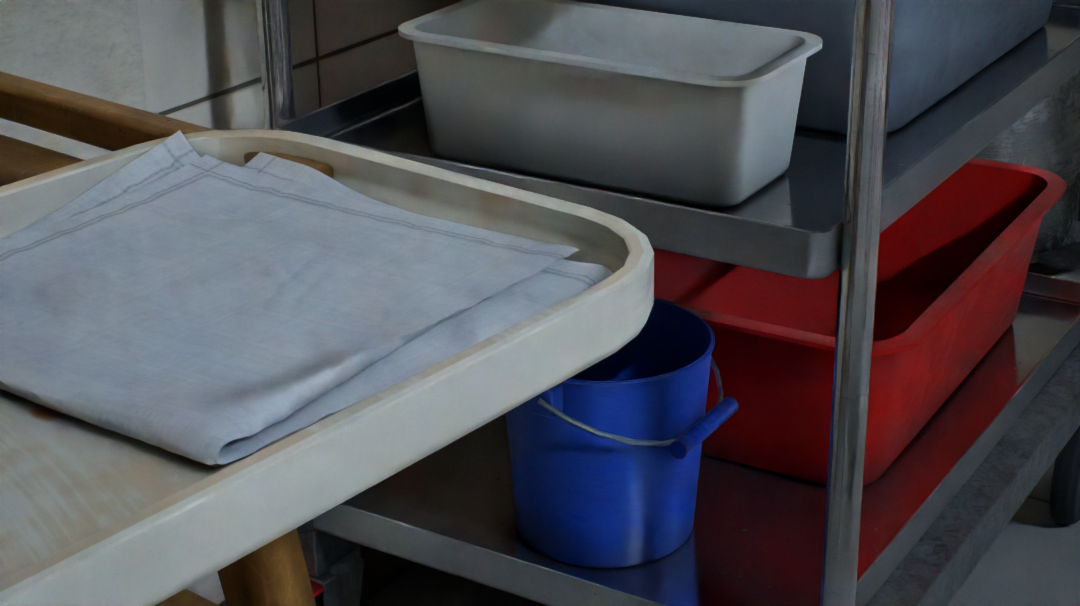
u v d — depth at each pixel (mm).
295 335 549
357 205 656
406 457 492
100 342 544
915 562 1444
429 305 568
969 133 1366
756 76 1210
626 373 1513
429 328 549
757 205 1267
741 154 1242
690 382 1372
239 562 763
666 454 1384
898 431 1546
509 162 1336
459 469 1572
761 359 1503
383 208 653
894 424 1525
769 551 1439
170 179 681
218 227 637
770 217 1244
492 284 583
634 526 1401
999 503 1546
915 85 1416
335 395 514
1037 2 1660
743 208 1262
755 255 1179
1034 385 1697
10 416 510
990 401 1684
